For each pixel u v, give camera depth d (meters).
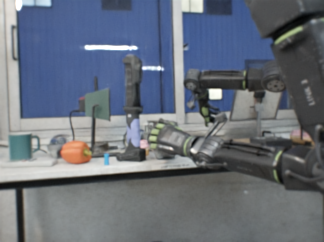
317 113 0.437
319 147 0.443
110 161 0.950
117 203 1.304
